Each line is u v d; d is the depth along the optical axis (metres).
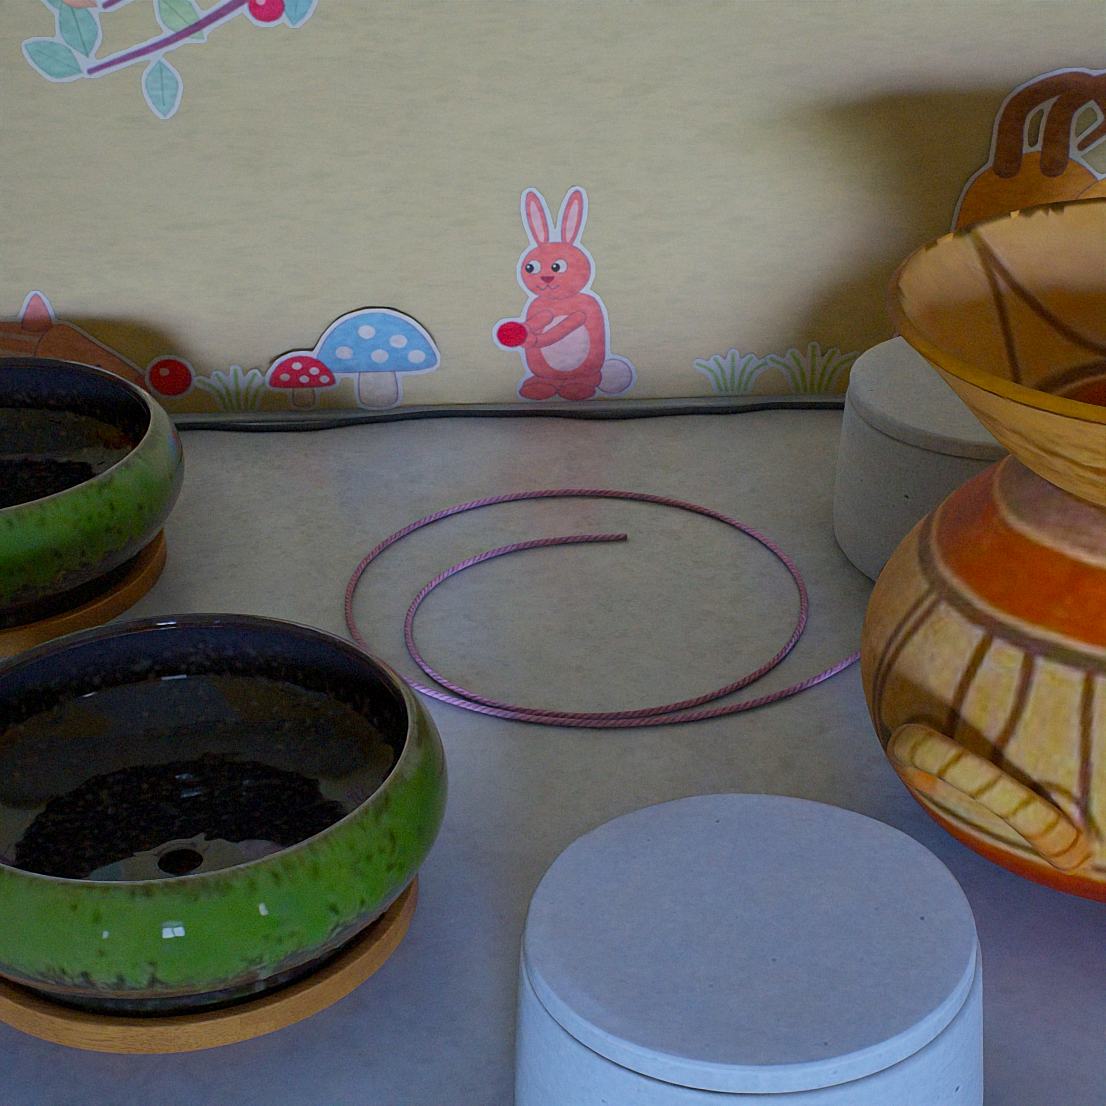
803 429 1.091
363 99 1.049
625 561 0.978
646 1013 0.596
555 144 1.060
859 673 0.891
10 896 0.674
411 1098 0.682
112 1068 0.697
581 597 0.951
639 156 1.063
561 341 1.106
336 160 1.062
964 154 1.065
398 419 1.110
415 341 1.100
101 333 1.101
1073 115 1.055
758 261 1.089
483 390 1.119
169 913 0.668
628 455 1.071
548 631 0.926
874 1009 0.594
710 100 1.051
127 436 1.023
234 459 1.078
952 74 1.047
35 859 0.767
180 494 1.047
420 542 0.998
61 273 1.087
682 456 1.068
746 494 1.031
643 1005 0.599
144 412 1.005
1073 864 0.705
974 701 0.718
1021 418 0.672
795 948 0.618
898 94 1.051
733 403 1.114
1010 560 0.730
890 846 0.658
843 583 0.956
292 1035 0.709
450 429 1.101
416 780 0.723
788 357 1.110
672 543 0.991
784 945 0.619
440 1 1.028
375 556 0.988
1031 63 1.045
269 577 0.974
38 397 1.040
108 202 1.070
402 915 0.747
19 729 0.806
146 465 0.933
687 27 1.035
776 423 1.098
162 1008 0.706
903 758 0.706
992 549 0.738
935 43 1.040
